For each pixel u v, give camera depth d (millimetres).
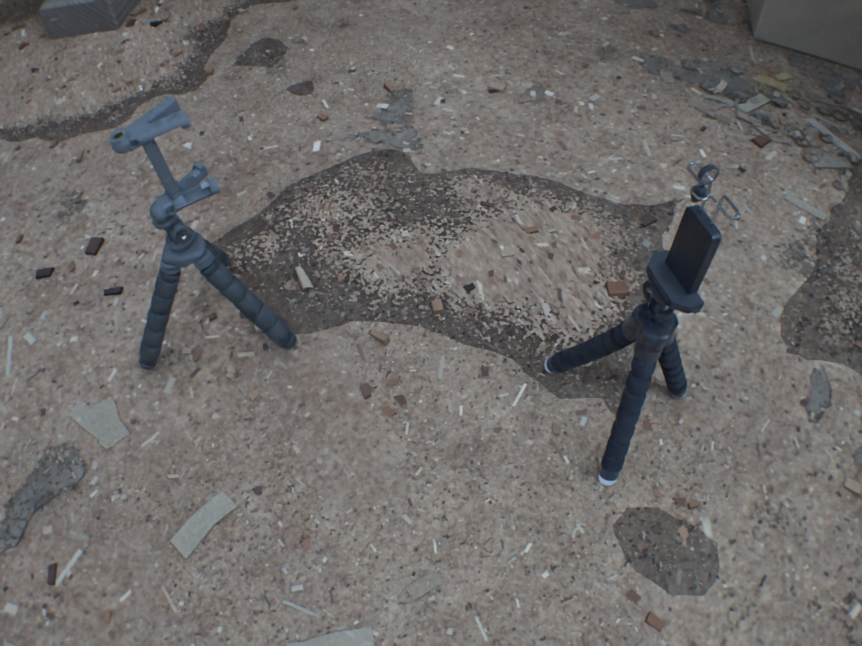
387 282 637
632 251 665
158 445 543
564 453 538
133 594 467
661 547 488
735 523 496
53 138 802
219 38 927
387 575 481
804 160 759
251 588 474
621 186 721
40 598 459
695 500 510
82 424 552
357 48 892
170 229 493
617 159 748
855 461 522
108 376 583
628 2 985
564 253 651
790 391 566
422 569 484
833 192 725
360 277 647
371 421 557
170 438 547
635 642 446
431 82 838
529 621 459
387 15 949
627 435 485
